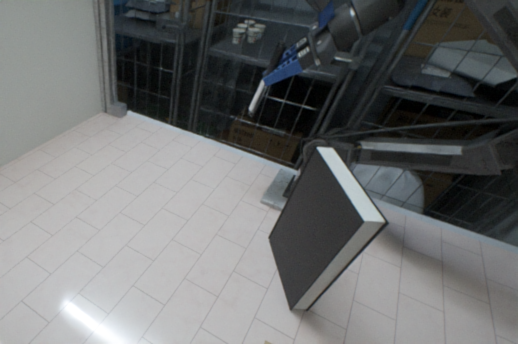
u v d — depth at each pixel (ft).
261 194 2.317
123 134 2.871
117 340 1.475
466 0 1.235
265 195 2.243
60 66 2.487
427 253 1.956
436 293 1.741
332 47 1.534
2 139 2.335
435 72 4.005
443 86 3.800
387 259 1.907
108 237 1.946
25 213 2.070
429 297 1.720
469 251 1.983
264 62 4.543
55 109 2.645
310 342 1.505
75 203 2.161
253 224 2.082
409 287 1.763
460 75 3.971
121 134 2.870
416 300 1.702
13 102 2.274
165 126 3.035
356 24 1.498
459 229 2.142
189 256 1.863
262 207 2.211
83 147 2.685
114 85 2.972
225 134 7.946
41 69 2.350
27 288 1.658
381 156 1.689
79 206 2.140
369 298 1.699
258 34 5.387
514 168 1.292
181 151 2.700
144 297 1.650
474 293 1.752
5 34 2.006
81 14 2.434
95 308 1.591
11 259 1.792
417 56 4.688
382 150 1.672
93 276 1.732
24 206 2.119
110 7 2.495
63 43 2.413
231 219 2.108
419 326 1.590
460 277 1.830
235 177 2.458
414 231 2.096
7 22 1.984
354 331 1.555
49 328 1.503
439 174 5.144
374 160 1.724
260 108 6.130
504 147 1.285
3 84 2.146
